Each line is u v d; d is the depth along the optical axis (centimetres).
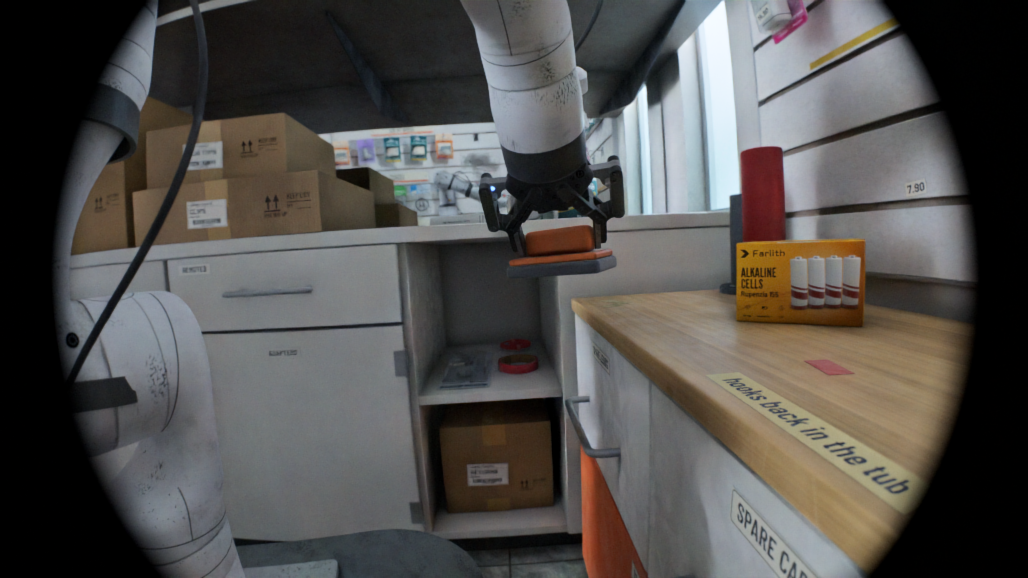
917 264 38.5
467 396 75.3
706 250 72.0
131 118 19.8
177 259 69.1
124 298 20.6
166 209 17.5
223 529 23.3
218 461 22.9
